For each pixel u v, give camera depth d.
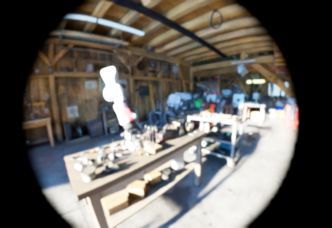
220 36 4.579
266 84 7.734
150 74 6.186
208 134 2.439
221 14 2.925
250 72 6.966
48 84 3.377
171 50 6.491
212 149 2.380
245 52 5.926
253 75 6.856
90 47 4.117
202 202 1.381
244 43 4.781
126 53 5.146
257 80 8.224
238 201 1.316
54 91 3.426
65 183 1.732
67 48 3.469
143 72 5.876
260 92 8.084
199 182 1.667
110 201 1.015
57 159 2.497
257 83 8.264
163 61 6.725
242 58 6.068
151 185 1.331
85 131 4.343
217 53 5.944
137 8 2.518
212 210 1.252
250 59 5.793
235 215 1.133
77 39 3.220
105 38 3.488
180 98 5.510
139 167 0.852
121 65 4.875
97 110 4.519
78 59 3.758
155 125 5.031
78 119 4.139
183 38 4.885
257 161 2.108
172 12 3.073
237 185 1.589
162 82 6.835
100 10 2.572
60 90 3.648
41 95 3.270
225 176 1.817
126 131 0.705
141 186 1.185
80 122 4.195
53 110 3.463
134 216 1.237
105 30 3.979
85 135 4.099
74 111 4.016
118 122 4.577
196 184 1.674
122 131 4.624
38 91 3.192
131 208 1.040
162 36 4.578
